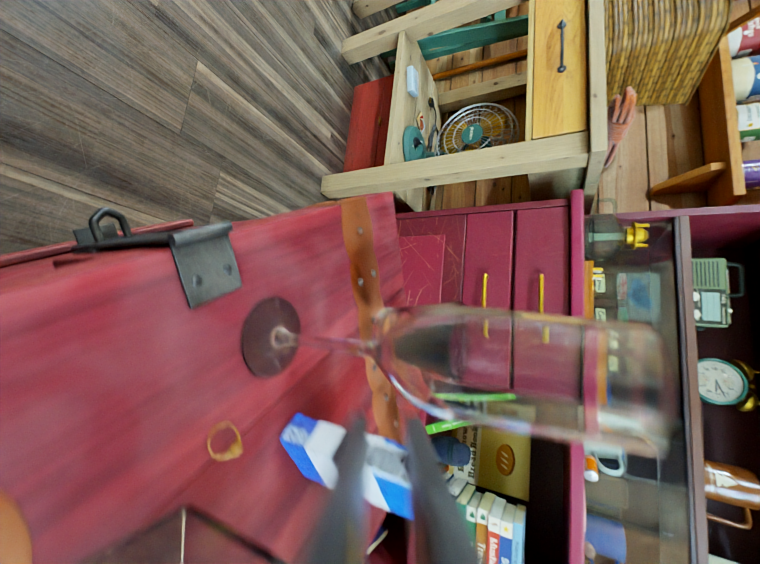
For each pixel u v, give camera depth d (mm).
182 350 185
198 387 193
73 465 142
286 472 259
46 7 512
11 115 482
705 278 841
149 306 169
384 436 408
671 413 827
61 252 457
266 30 912
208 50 760
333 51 1190
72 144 546
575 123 783
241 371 220
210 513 201
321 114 1135
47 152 519
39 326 132
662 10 721
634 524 930
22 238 496
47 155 519
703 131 1033
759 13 811
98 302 150
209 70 763
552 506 1026
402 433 460
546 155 800
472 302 868
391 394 424
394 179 997
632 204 1096
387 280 413
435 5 1061
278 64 955
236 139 833
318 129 1122
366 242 363
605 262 1090
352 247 338
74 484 143
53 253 449
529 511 1051
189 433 189
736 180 857
